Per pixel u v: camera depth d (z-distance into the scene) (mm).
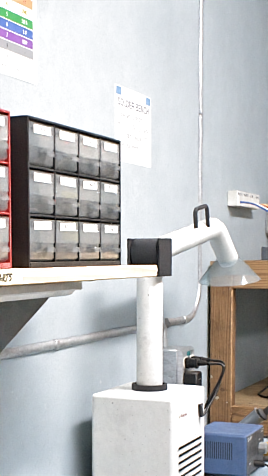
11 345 1656
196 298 2573
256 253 3134
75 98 1860
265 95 3183
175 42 2370
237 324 2951
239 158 2920
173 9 2351
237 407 2640
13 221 1267
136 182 2161
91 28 1919
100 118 1971
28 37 1679
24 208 1258
